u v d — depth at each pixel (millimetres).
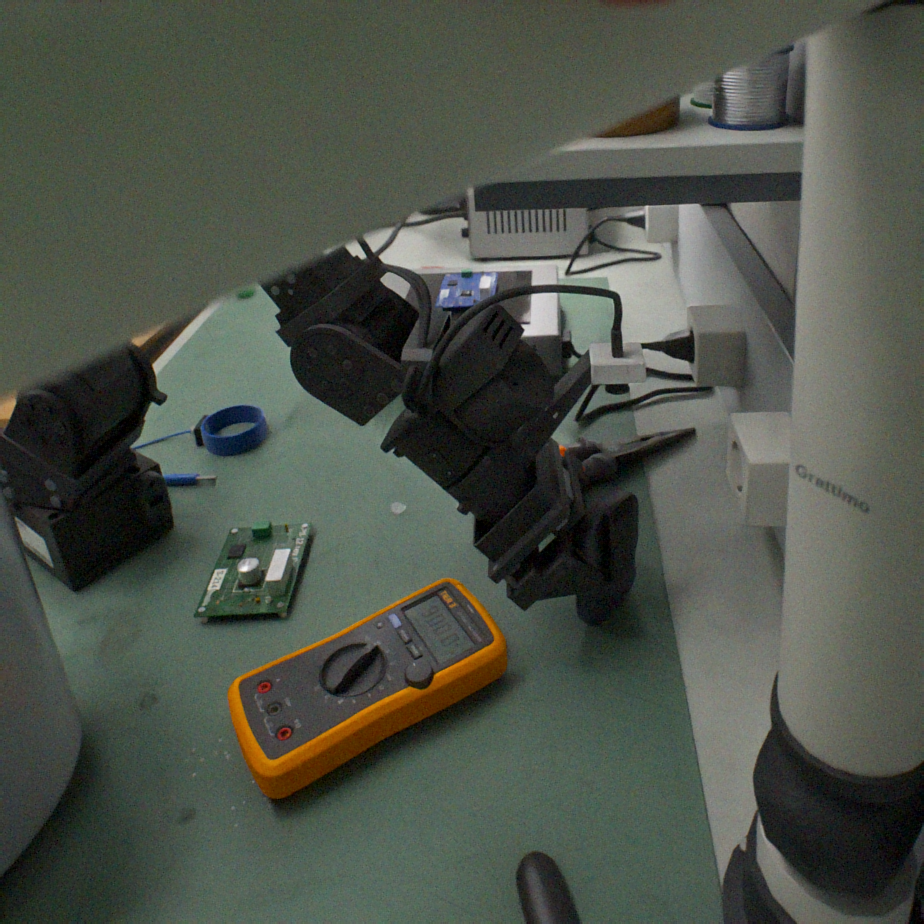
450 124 105
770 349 672
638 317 1077
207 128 84
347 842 451
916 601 276
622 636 584
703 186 558
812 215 250
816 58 233
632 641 580
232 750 507
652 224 1141
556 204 564
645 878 427
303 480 771
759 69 537
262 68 85
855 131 224
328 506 734
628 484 746
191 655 580
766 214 798
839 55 222
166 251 88
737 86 545
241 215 92
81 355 94
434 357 495
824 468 274
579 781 482
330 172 97
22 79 73
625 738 508
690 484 746
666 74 132
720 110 560
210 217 89
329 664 528
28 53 73
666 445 804
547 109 117
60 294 83
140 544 683
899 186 221
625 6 115
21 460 614
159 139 81
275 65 86
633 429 828
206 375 971
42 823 451
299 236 102
